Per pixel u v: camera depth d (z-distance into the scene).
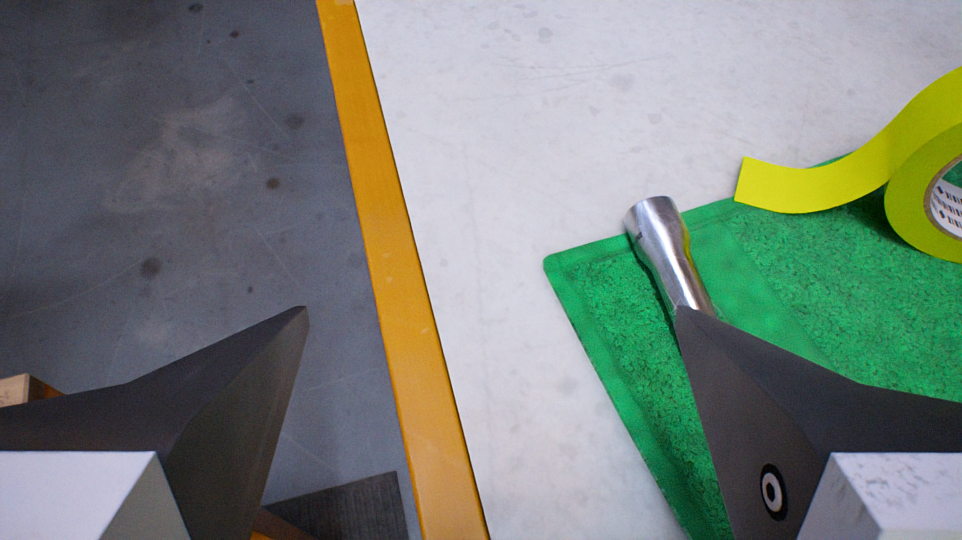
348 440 1.088
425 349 0.227
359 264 1.289
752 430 0.096
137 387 0.094
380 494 1.036
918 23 0.352
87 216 1.323
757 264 0.250
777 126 0.300
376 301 0.237
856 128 0.302
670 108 0.303
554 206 0.266
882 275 0.250
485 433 0.211
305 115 1.518
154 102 1.518
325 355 1.174
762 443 0.093
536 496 0.200
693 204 0.271
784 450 0.086
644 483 0.204
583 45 0.327
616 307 0.236
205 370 0.100
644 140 0.291
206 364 0.103
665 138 0.292
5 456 0.074
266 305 1.226
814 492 0.078
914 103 0.229
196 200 1.360
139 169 1.400
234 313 1.213
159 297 1.225
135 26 1.671
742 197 0.269
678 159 0.285
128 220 1.322
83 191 1.359
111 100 1.515
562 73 0.314
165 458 0.077
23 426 0.082
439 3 0.341
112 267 1.257
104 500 0.069
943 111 0.212
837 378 0.096
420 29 0.328
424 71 0.310
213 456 0.090
